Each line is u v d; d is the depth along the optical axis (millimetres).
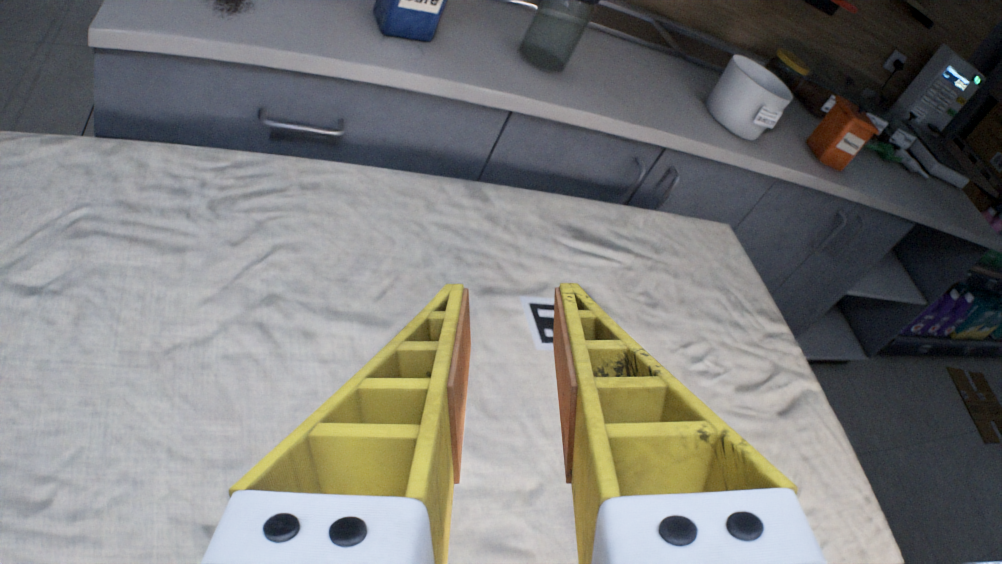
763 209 1478
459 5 1212
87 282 587
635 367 106
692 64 1538
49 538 426
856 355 2481
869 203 1522
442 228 850
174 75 875
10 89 1764
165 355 577
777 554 63
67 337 541
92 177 671
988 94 2238
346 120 1029
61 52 1974
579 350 107
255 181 772
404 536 68
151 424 529
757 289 1070
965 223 1833
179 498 499
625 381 98
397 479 89
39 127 1720
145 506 481
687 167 1305
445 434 96
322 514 71
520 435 685
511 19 1261
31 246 581
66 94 1855
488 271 831
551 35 1284
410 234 819
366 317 706
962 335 3008
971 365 3252
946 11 1867
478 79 1031
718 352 912
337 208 798
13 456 451
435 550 81
